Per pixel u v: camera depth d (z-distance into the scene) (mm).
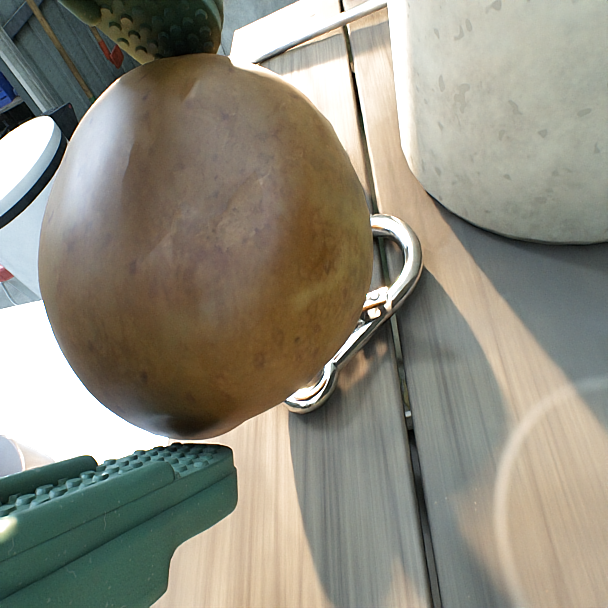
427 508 148
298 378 83
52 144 974
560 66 125
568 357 155
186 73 83
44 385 416
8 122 3176
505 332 169
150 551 58
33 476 65
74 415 378
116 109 81
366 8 339
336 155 87
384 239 219
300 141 81
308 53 354
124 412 88
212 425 87
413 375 174
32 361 444
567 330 160
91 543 50
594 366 150
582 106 130
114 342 76
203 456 79
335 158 86
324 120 91
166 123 78
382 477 158
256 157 77
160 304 71
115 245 74
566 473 137
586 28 115
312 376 90
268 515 166
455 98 159
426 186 214
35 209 949
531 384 155
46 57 1660
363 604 139
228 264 71
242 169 77
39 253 88
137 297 73
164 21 91
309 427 179
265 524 165
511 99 142
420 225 214
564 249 178
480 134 160
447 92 161
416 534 144
